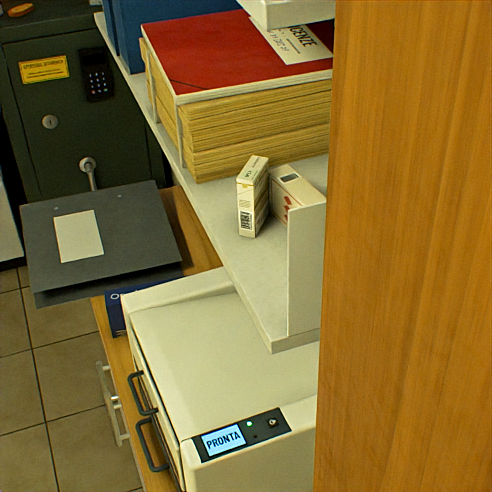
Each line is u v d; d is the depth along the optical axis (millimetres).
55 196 2710
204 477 987
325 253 591
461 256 412
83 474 2134
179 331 1169
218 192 1003
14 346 2536
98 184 2742
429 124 404
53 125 2531
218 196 996
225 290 1246
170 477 1200
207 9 1264
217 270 1265
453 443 485
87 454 2186
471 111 367
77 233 1606
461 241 408
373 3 421
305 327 791
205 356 1130
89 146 2632
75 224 1627
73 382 2403
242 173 879
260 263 886
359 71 457
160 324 1178
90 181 2655
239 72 984
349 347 601
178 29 1101
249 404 1061
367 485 655
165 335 1159
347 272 562
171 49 1047
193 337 1161
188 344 1148
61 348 2521
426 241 442
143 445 1198
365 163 485
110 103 2558
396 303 502
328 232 573
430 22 377
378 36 426
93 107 2546
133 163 2738
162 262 1541
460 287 423
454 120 382
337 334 617
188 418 1031
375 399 583
